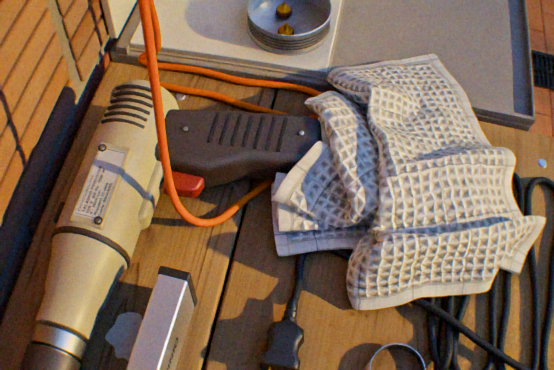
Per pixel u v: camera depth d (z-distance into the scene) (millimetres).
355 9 673
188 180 504
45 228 522
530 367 459
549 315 478
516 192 545
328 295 495
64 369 412
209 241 518
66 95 563
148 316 432
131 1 645
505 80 626
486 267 480
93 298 442
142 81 524
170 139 509
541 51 1818
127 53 635
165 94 528
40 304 487
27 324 477
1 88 451
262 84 596
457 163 503
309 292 497
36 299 489
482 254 475
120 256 462
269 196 540
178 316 440
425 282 481
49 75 521
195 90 591
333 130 512
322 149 511
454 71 630
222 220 522
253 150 510
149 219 494
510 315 485
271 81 597
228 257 512
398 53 640
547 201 540
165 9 657
